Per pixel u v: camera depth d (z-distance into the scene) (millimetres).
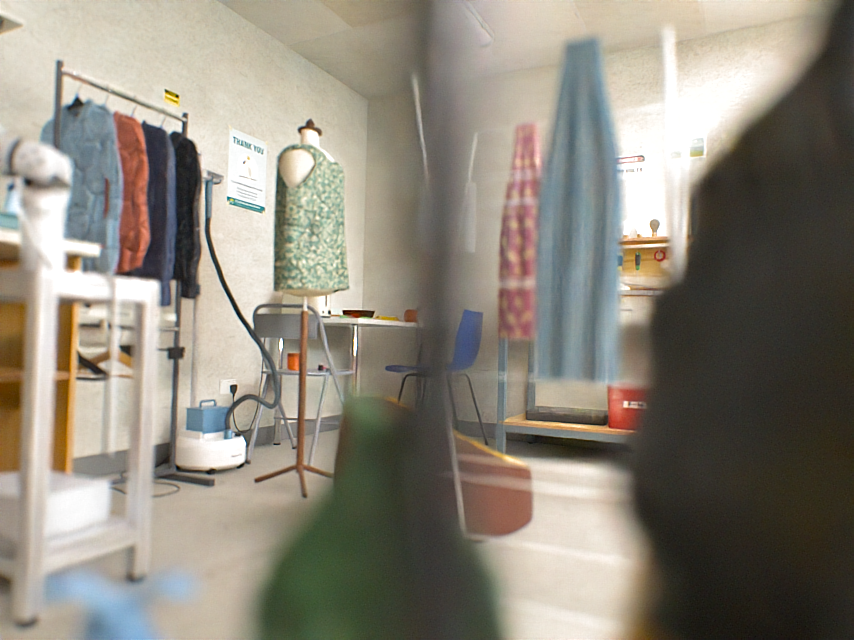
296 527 460
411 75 165
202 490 2482
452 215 161
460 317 161
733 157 373
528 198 1579
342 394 503
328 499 468
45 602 1422
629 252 3623
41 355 1311
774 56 3346
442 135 161
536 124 1582
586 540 1967
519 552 1839
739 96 3417
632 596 406
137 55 2838
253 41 3503
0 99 2319
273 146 3658
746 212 356
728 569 290
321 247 2502
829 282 298
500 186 4050
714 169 390
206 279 3210
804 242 315
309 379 3975
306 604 410
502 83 4072
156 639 668
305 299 2599
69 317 1926
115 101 2741
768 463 293
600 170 1125
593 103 1131
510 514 1997
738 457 303
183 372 3083
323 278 2519
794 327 307
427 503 158
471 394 161
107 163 2165
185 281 2492
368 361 4468
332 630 402
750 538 283
